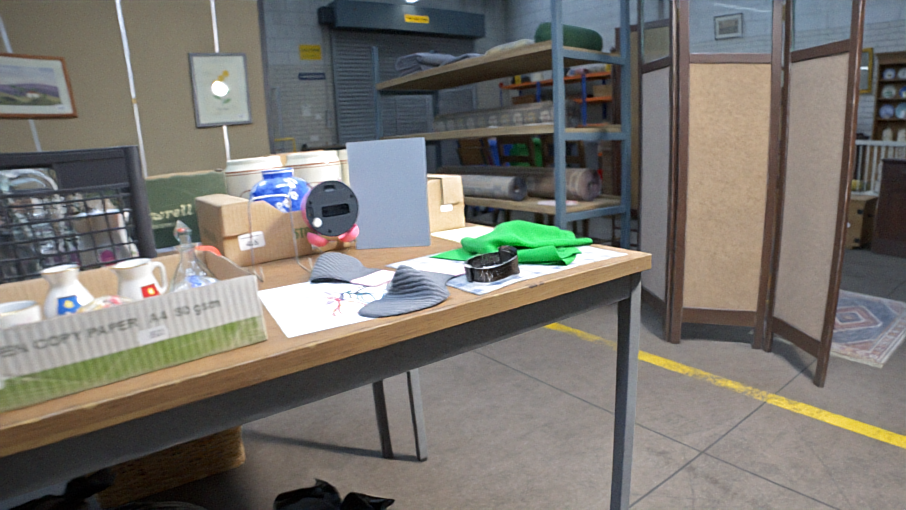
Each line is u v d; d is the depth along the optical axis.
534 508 1.289
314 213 0.792
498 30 10.868
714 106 1.963
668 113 2.083
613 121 3.401
